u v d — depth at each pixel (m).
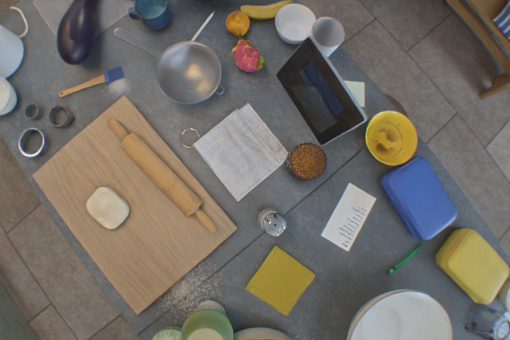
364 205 0.803
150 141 0.800
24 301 1.610
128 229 0.768
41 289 1.625
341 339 0.755
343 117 0.704
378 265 0.782
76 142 0.797
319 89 0.727
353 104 0.667
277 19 0.813
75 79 0.842
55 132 0.820
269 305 0.766
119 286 0.748
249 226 0.793
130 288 0.748
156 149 0.797
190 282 0.771
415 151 0.825
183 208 0.727
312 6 1.881
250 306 0.765
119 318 1.611
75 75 0.843
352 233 0.793
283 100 0.840
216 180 0.808
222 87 0.770
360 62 1.833
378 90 0.848
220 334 0.609
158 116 0.830
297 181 0.810
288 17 0.845
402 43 1.857
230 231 0.771
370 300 0.694
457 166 1.753
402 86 1.817
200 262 0.778
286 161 0.765
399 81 1.821
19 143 0.784
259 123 0.828
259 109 0.836
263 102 0.839
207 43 0.860
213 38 0.863
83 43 0.750
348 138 0.828
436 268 0.782
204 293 0.768
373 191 0.809
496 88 1.662
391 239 0.792
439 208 0.731
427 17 1.888
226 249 0.784
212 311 0.654
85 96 0.835
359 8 1.885
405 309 0.739
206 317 0.633
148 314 0.758
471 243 0.719
